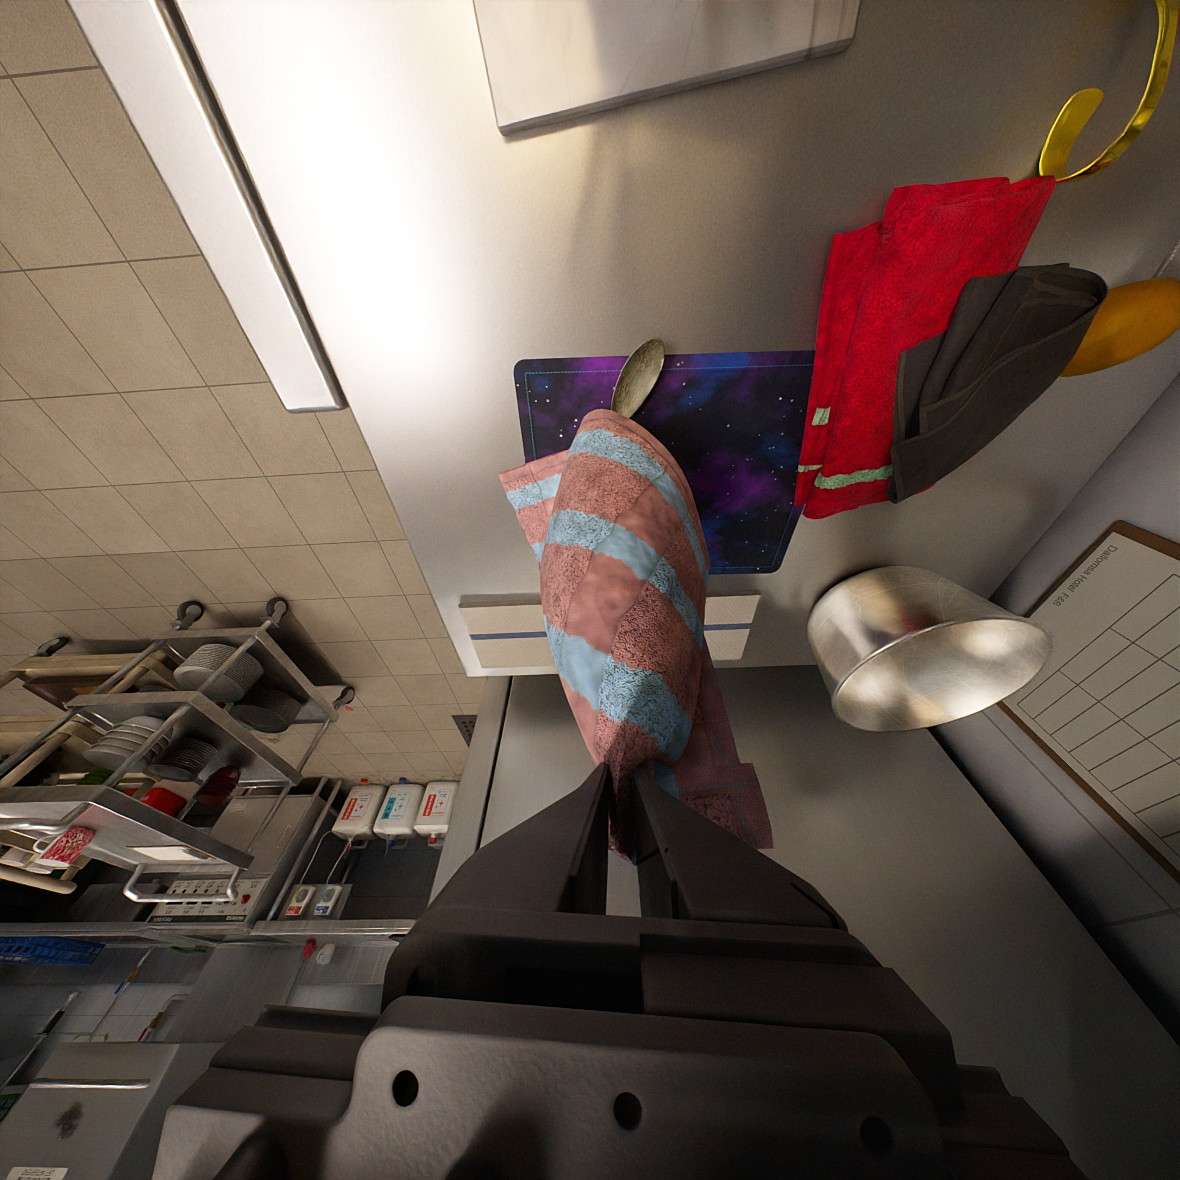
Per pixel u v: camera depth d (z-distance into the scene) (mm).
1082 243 231
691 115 199
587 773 473
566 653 154
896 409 256
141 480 1330
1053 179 193
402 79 192
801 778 452
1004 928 339
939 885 365
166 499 1377
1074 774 361
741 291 246
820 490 304
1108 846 341
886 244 203
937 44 185
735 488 333
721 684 567
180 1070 1808
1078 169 211
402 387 284
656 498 195
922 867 377
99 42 188
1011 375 243
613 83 187
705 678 168
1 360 1093
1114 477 326
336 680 2082
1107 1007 299
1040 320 230
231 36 184
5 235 921
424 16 180
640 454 209
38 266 959
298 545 1506
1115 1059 280
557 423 298
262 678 1745
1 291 991
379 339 264
